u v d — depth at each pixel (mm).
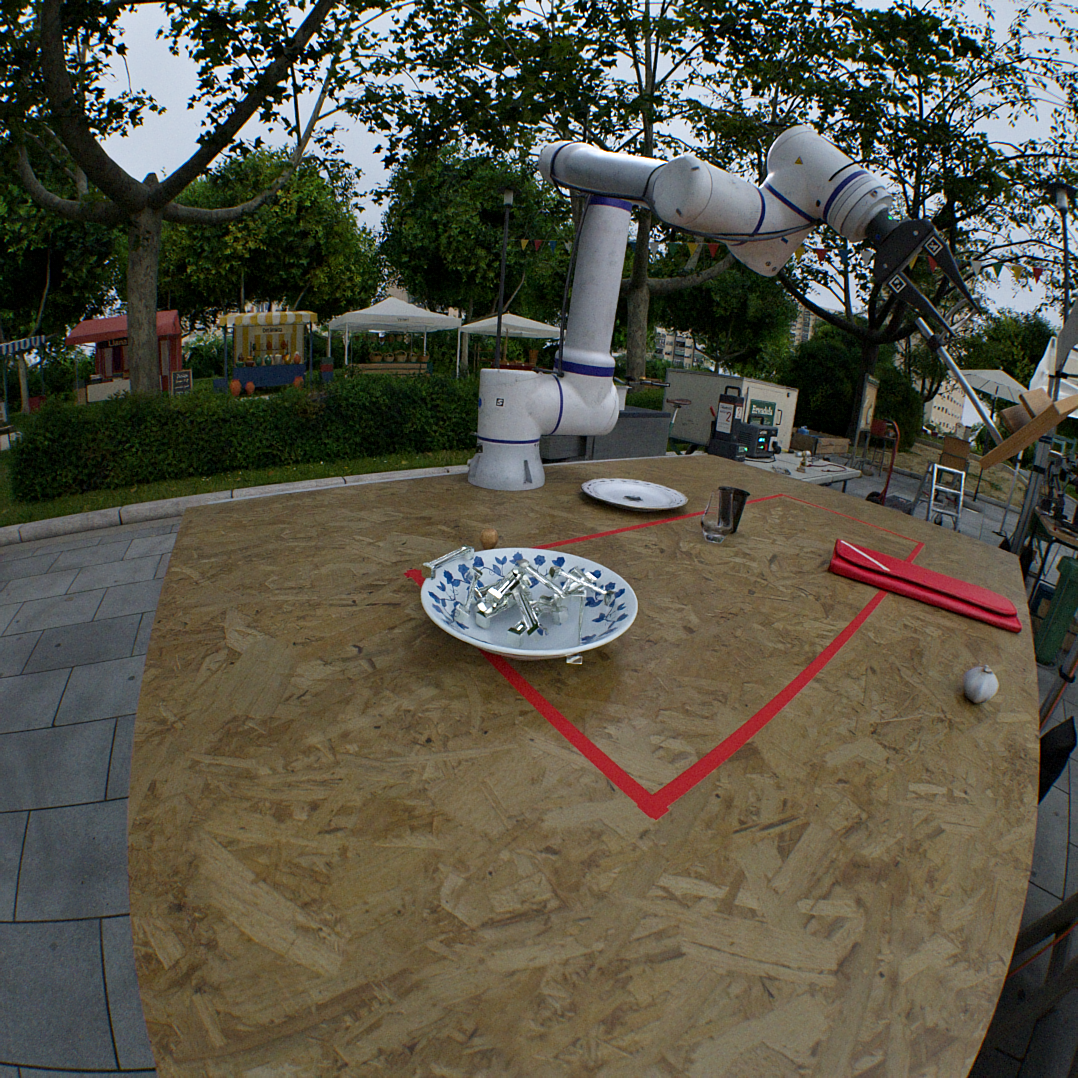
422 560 690
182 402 3359
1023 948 346
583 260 983
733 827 275
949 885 181
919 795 270
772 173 470
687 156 438
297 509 870
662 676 456
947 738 328
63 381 15148
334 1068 105
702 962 178
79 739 944
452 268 19143
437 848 255
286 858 224
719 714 398
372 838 255
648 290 7854
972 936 134
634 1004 157
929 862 206
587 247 963
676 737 370
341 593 571
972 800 247
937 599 603
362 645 469
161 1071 63
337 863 230
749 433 2409
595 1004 158
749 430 2405
